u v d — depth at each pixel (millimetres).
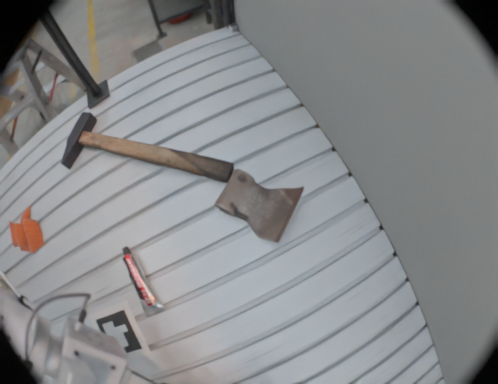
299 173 414
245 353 337
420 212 278
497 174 140
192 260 378
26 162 438
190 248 383
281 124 440
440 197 231
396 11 156
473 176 172
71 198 418
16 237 348
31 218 397
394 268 367
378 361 323
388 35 187
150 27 1614
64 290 358
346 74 291
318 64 335
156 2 1249
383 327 340
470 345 216
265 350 338
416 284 341
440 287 278
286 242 384
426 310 328
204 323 351
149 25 1626
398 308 348
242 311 367
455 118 166
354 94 300
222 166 388
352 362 326
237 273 383
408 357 320
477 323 201
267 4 347
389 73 220
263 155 424
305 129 441
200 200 404
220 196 373
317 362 329
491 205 157
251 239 386
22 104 796
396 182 305
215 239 386
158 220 395
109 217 397
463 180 187
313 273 382
